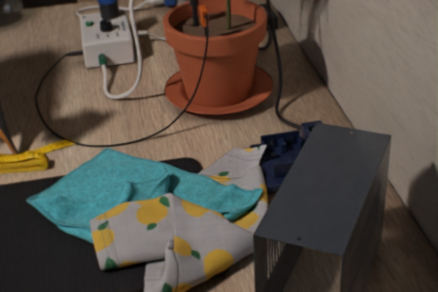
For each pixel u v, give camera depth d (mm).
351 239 654
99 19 1307
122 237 848
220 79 1075
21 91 1199
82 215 904
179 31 1101
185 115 1111
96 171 988
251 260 838
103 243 843
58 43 1344
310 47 1233
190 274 790
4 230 897
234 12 1144
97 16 1318
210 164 1000
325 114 1093
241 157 1002
